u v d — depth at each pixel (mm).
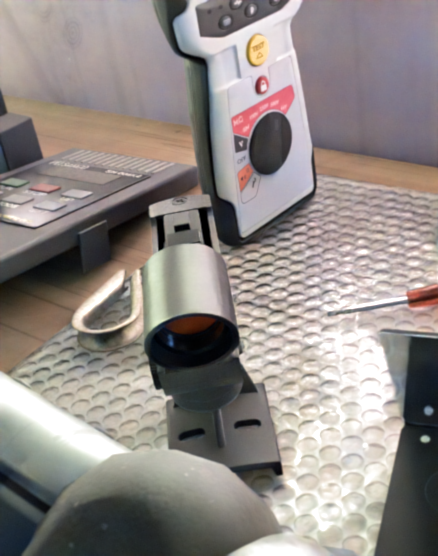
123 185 544
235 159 473
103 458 66
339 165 581
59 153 629
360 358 405
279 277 476
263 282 474
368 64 565
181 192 572
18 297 502
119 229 553
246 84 463
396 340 284
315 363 408
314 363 408
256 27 456
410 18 529
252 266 490
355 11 551
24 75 811
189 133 669
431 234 488
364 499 333
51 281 511
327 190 553
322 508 332
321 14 568
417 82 549
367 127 592
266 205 504
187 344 290
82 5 710
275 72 477
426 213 509
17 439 67
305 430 370
